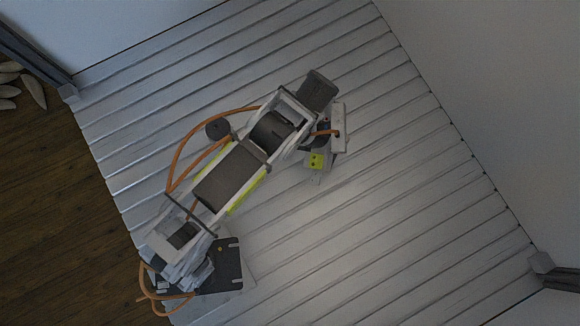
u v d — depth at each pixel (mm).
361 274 981
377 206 1014
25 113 1880
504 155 924
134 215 1008
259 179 576
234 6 1125
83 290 1723
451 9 843
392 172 1031
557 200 837
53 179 1818
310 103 654
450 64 940
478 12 777
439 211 1012
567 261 909
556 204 846
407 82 1093
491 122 908
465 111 979
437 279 979
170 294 947
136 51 1097
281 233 1000
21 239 1765
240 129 1063
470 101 940
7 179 1818
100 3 909
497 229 1003
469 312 964
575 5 594
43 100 1862
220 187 566
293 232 1012
